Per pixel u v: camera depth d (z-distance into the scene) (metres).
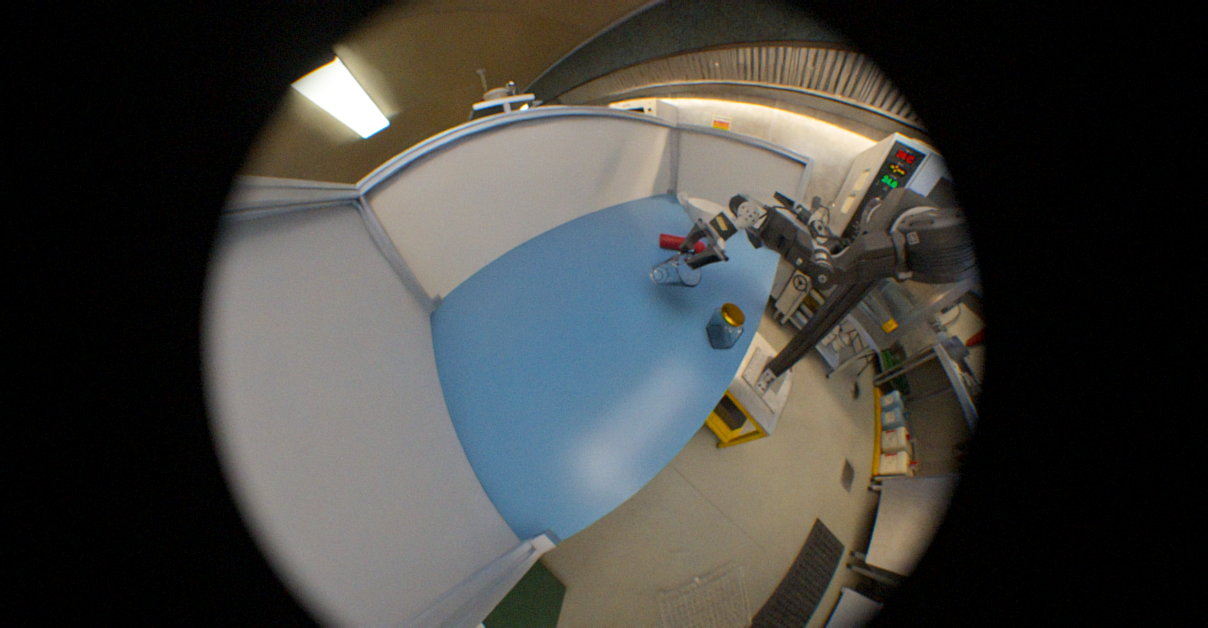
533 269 0.641
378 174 0.161
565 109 0.364
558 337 0.476
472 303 0.592
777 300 1.124
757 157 0.439
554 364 0.438
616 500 0.272
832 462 0.448
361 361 0.152
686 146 0.717
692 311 0.481
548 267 0.636
